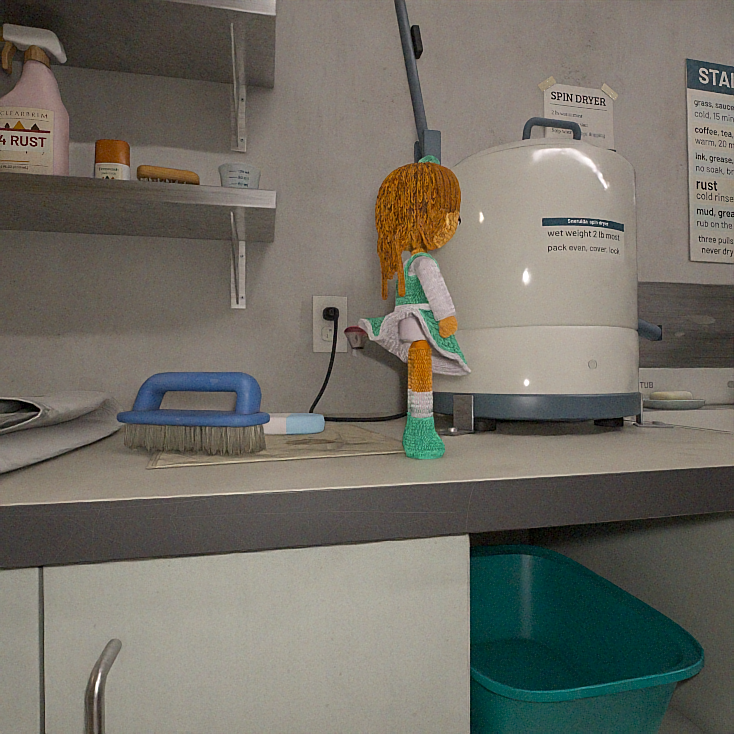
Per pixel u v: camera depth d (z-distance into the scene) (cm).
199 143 91.0
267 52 82.9
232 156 92.2
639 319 77.9
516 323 60.1
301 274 94.7
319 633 35.2
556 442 54.1
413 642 36.7
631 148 111.0
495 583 85.4
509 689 48.2
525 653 78.6
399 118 99.3
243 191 72.9
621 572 76.2
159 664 32.9
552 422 75.8
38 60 72.6
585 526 84.9
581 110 108.0
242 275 91.9
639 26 112.0
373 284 97.7
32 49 72.2
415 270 43.2
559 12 107.5
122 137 88.1
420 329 44.5
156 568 32.9
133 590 32.6
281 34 94.4
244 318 92.3
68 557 29.6
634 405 62.7
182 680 33.2
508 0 104.9
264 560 34.5
